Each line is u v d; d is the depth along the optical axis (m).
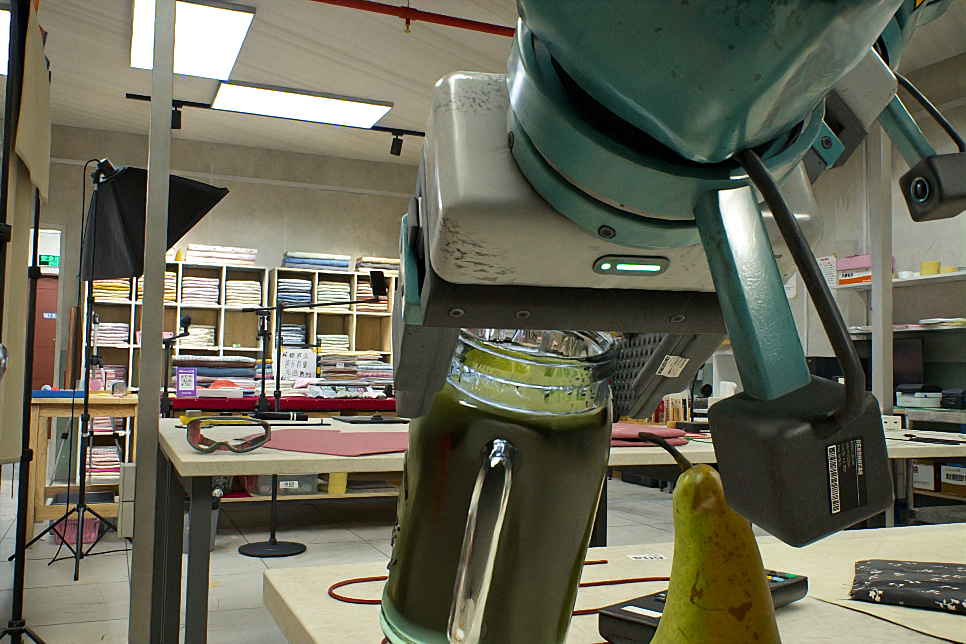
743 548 0.388
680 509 0.402
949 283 5.309
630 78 0.162
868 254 5.698
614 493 6.994
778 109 0.160
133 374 7.378
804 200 0.215
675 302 0.234
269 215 7.893
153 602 2.774
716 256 0.175
